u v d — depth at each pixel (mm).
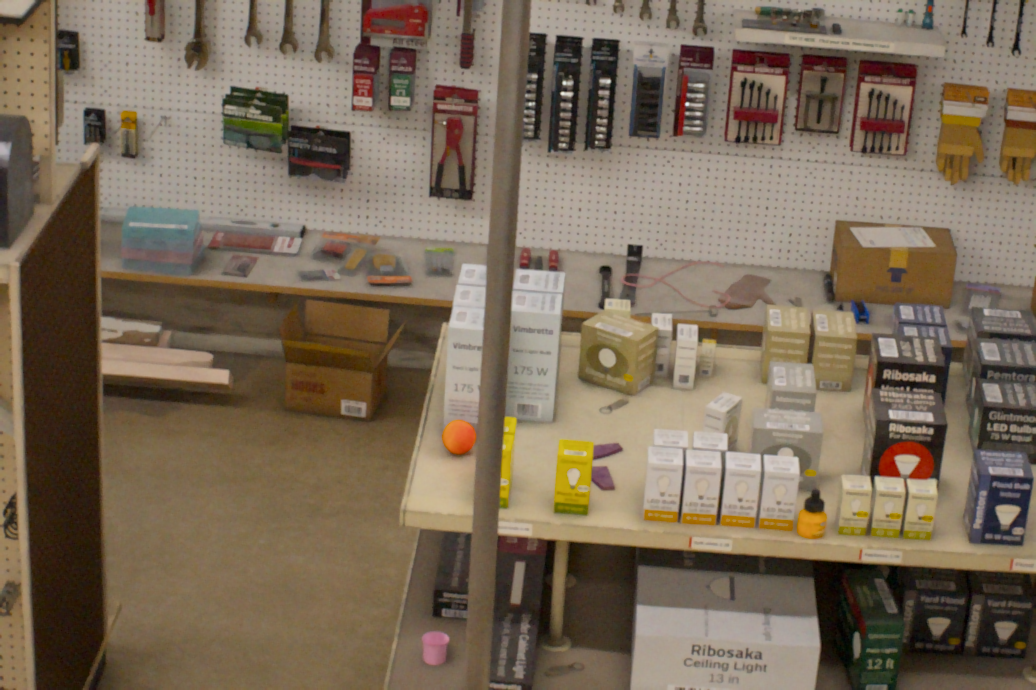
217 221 6614
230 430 6042
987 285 6683
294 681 4963
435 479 4123
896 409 4163
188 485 5742
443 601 4324
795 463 4042
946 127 6454
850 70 6481
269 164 6607
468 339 4209
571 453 4012
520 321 4299
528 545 4500
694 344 4521
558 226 6657
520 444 4278
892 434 4128
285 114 6449
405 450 6024
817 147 6561
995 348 4513
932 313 4652
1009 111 6431
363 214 6655
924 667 4300
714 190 6611
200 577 5333
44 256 4116
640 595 4188
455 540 4495
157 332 6304
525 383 4343
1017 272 6683
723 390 4563
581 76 6501
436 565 4518
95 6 6452
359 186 6626
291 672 4995
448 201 6637
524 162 6592
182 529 5534
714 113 6532
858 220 6636
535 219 6651
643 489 4152
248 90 6485
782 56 6391
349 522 5643
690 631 4084
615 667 4225
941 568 4384
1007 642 4337
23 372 3997
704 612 4149
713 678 4091
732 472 4010
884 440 4132
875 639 4145
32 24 4022
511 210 1753
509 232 1759
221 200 6648
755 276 6598
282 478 5823
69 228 4278
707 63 6402
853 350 4568
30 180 4061
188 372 6096
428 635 4199
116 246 6438
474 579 1864
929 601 4309
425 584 4447
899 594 4362
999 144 6549
